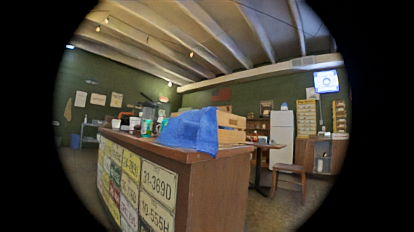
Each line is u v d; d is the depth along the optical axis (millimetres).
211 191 517
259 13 2438
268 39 3134
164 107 6075
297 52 3498
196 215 447
